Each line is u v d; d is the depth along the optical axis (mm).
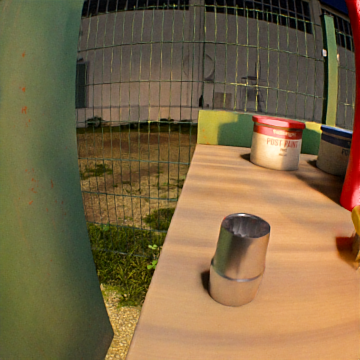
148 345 90
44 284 447
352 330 82
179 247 169
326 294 115
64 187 546
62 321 500
